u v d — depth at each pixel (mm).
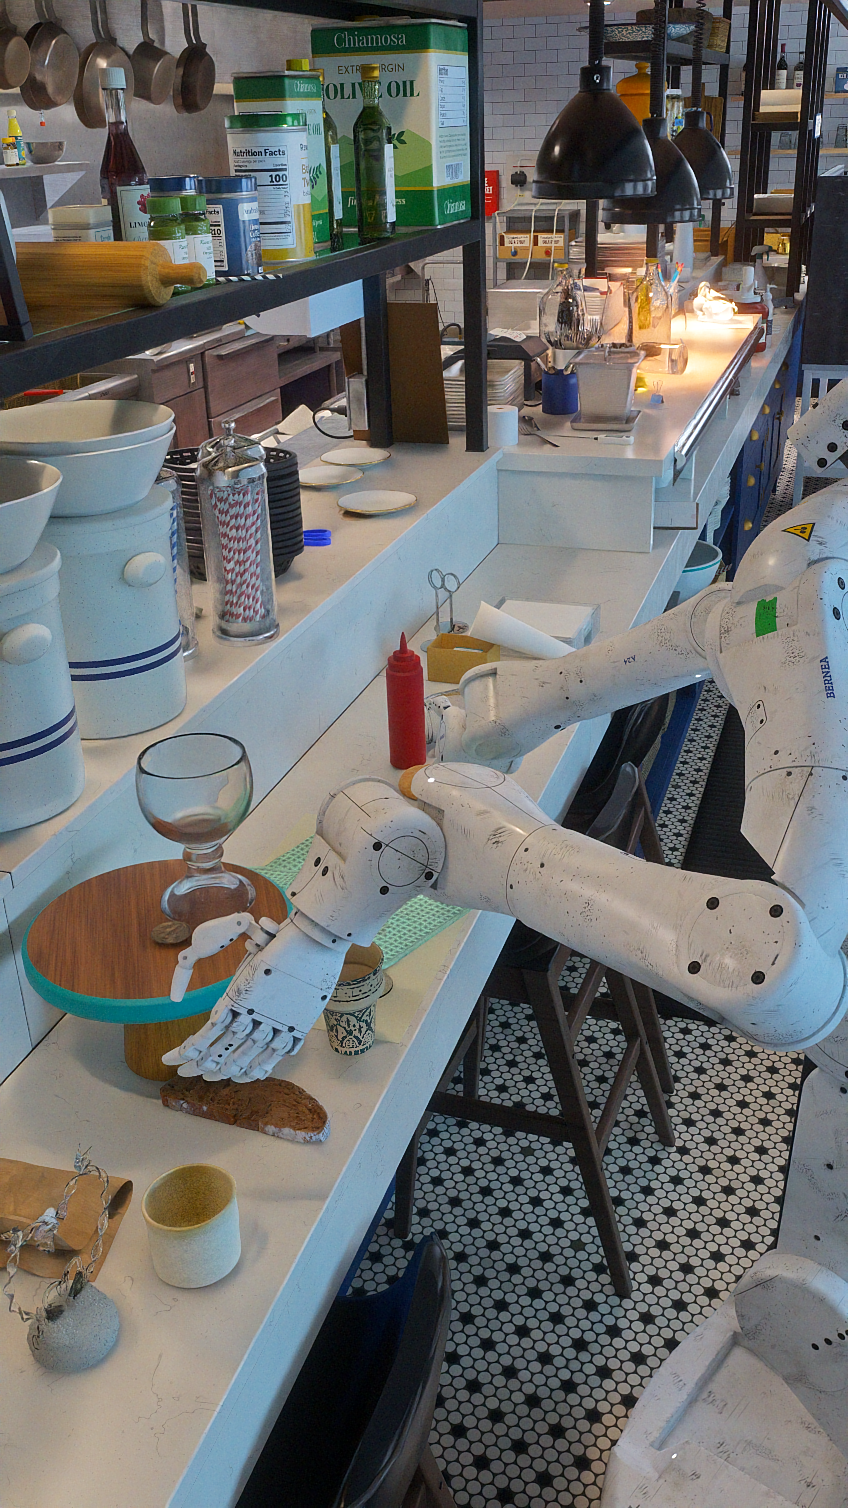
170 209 1637
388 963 1546
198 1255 1101
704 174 4231
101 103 4244
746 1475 1551
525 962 2093
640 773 2835
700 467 3634
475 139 2646
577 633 2396
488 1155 2578
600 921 924
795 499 6510
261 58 5449
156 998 1239
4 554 1306
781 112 6282
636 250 4881
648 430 3102
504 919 1799
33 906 1402
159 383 5698
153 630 1588
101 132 6636
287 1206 1213
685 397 3439
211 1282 1120
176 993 1059
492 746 1562
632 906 908
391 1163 1412
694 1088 2736
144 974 1273
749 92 6225
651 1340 2181
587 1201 2462
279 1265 1151
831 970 858
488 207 9669
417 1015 1464
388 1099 1363
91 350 1424
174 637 1630
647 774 3687
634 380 3144
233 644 1877
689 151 4234
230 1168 1259
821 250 6004
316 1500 1213
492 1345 2181
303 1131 1281
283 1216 1202
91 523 1490
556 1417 2058
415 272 10097
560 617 2454
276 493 2061
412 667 1946
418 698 1968
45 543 1421
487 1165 2553
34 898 1402
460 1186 2505
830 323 6113
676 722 4021
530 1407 2075
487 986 2140
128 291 1554
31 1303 1122
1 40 3716
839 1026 1262
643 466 2866
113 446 1460
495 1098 2726
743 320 4622
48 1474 979
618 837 2064
